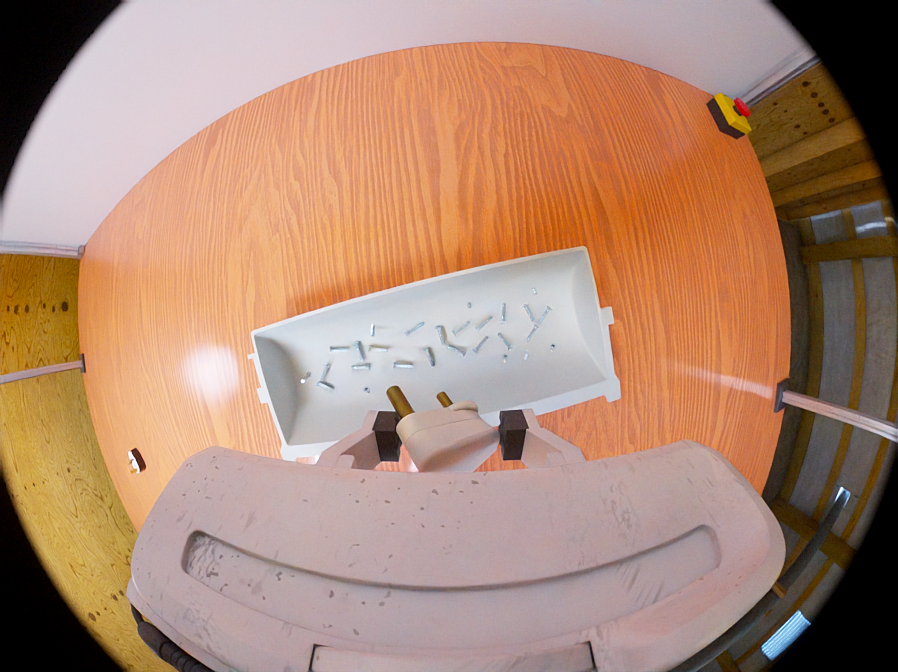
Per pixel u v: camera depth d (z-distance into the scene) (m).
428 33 0.250
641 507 0.058
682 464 0.068
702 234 0.279
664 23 0.136
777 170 0.470
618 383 0.242
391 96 0.286
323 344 0.297
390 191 0.295
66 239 0.229
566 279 0.277
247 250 0.307
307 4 0.145
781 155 0.402
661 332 0.292
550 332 0.293
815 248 0.759
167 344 0.323
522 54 0.272
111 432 0.358
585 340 0.280
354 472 0.079
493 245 0.295
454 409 0.124
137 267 0.319
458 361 0.297
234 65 0.198
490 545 0.056
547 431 0.109
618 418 0.301
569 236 0.291
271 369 0.270
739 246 0.275
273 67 0.240
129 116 0.140
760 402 0.288
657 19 0.135
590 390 0.243
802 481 0.826
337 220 0.300
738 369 0.288
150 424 0.339
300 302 0.308
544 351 0.287
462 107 0.284
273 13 0.137
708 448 0.070
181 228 0.310
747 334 0.283
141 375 0.332
